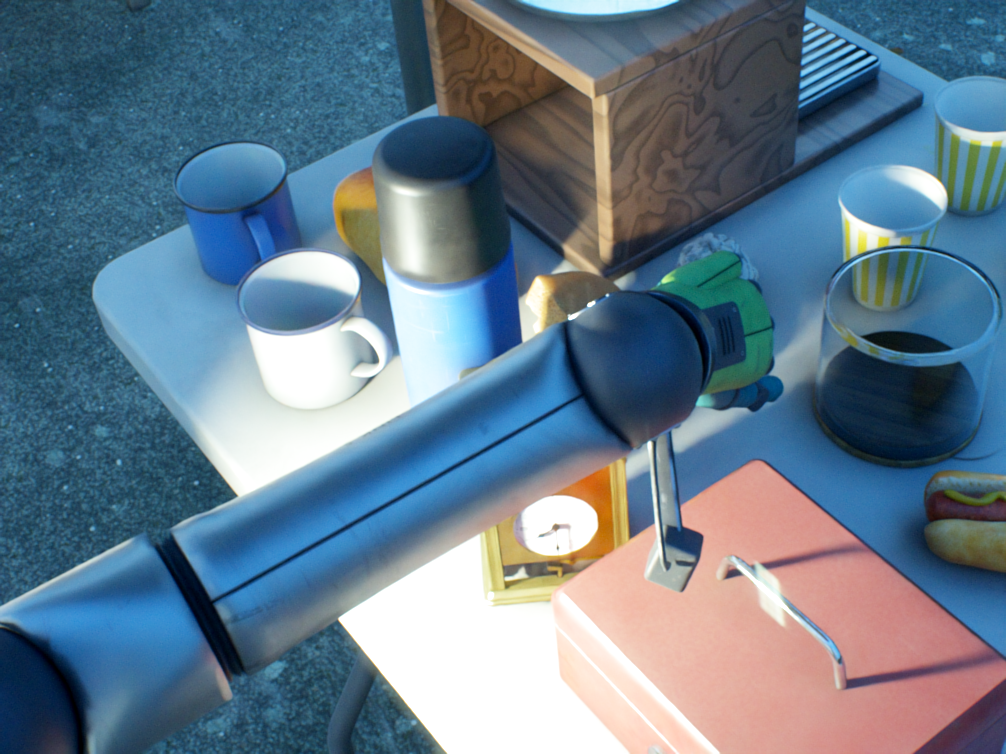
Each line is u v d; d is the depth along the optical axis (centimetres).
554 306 98.9
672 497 71.7
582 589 78.5
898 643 74.4
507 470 62.5
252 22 281.8
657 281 108.3
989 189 108.3
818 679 73.3
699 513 81.5
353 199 109.9
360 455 61.8
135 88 268.5
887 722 71.3
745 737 71.3
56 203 245.2
